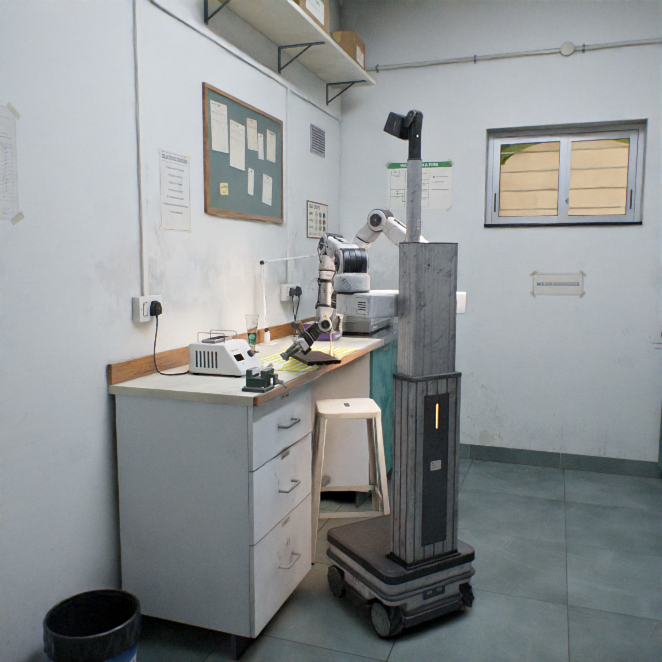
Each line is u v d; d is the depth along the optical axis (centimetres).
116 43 209.7
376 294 214.0
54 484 191.0
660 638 220.1
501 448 409.6
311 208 378.2
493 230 398.6
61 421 192.7
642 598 246.1
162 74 234.3
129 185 218.8
